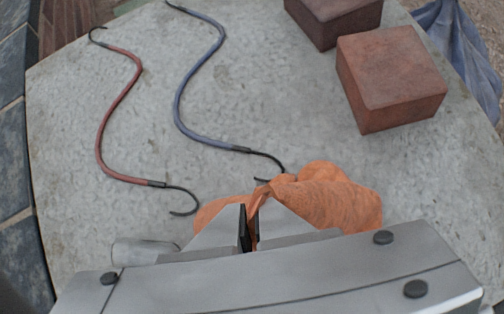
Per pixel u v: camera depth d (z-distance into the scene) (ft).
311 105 1.486
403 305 0.238
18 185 1.652
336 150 1.398
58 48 2.747
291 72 1.559
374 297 0.255
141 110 1.588
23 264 1.483
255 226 0.496
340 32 1.496
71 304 0.302
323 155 1.397
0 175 1.695
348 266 0.302
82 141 1.572
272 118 1.486
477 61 2.592
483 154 1.302
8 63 2.041
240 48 1.645
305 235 0.406
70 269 1.347
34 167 1.560
